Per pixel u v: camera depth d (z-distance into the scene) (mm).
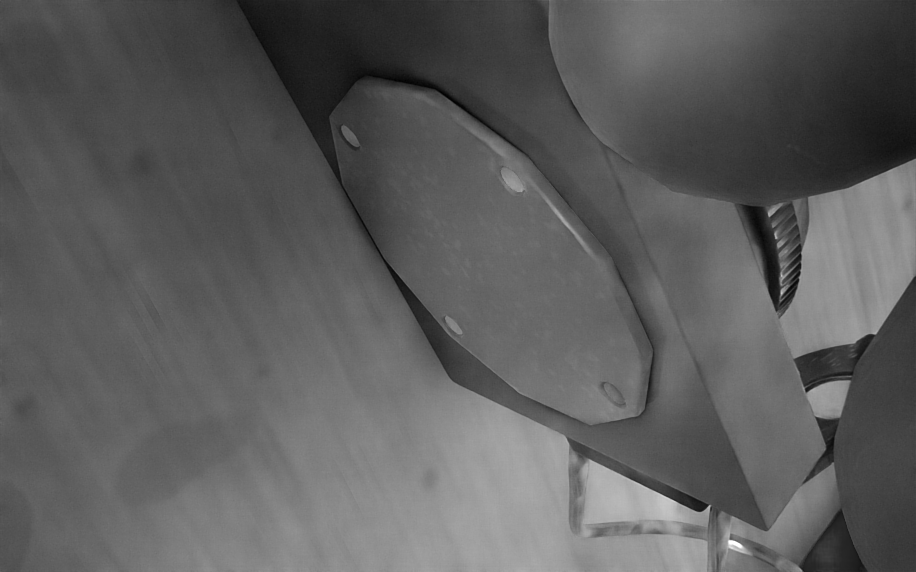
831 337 226
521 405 164
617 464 162
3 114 135
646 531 184
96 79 140
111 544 153
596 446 155
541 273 131
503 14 109
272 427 163
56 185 140
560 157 117
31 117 137
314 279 162
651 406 137
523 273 134
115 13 140
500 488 188
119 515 153
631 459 150
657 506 209
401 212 147
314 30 137
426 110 126
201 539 160
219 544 162
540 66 110
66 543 150
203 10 146
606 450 153
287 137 155
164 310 151
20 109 136
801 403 136
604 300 125
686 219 119
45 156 139
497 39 112
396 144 136
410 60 126
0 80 134
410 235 149
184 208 149
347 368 168
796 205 131
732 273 125
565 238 122
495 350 153
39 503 147
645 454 146
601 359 134
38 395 144
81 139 141
